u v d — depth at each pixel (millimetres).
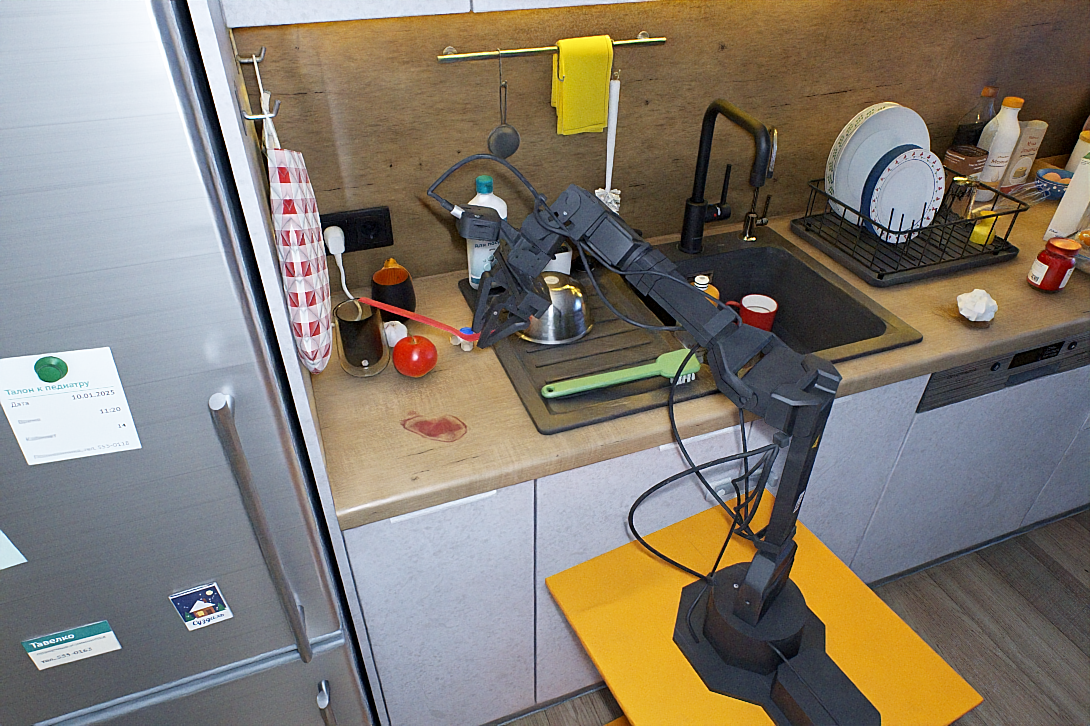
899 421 1386
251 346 679
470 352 1269
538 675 1452
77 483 696
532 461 1050
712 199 1630
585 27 1301
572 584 1064
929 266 1528
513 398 1165
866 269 1516
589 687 1679
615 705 1670
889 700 923
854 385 1224
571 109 1310
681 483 1246
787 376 751
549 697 1522
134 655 857
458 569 1162
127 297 610
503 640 1331
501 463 1044
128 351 638
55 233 561
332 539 1020
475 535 1128
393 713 1340
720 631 942
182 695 932
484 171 1392
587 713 1654
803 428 744
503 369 1229
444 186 1381
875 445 1405
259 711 1007
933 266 1528
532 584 1261
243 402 710
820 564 1096
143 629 838
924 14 1547
